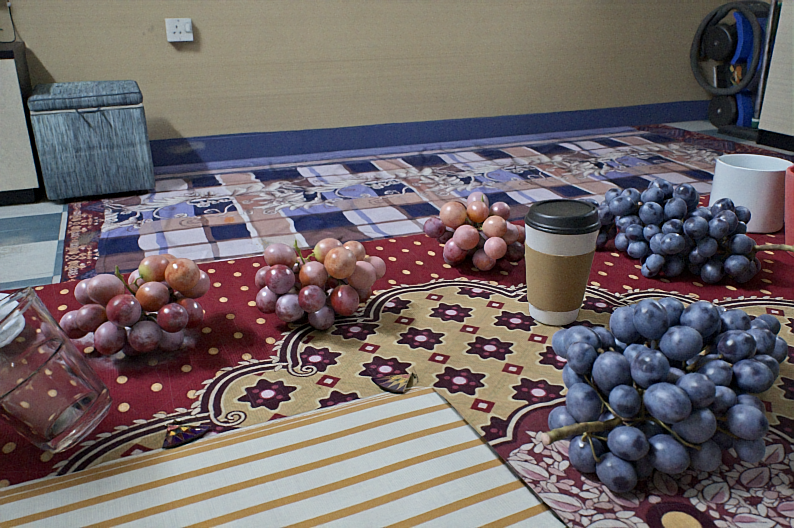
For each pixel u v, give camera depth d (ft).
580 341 1.482
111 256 6.368
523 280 2.394
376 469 1.433
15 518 1.301
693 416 1.340
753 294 2.284
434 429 1.563
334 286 2.066
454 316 2.125
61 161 7.722
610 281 2.387
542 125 11.679
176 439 1.528
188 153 9.669
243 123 9.848
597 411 1.401
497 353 1.911
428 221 2.484
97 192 7.977
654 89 12.340
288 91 9.929
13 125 7.525
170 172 9.267
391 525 1.284
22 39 8.496
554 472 1.444
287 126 10.099
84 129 7.697
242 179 8.935
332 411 1.639
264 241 6.729
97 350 1.922
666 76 12.340
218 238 6.820
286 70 9.816
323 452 1.486
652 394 1.331
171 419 1.623
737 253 2.301
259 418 1.626
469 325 2.069
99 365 1.845
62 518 1.300
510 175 9.099
